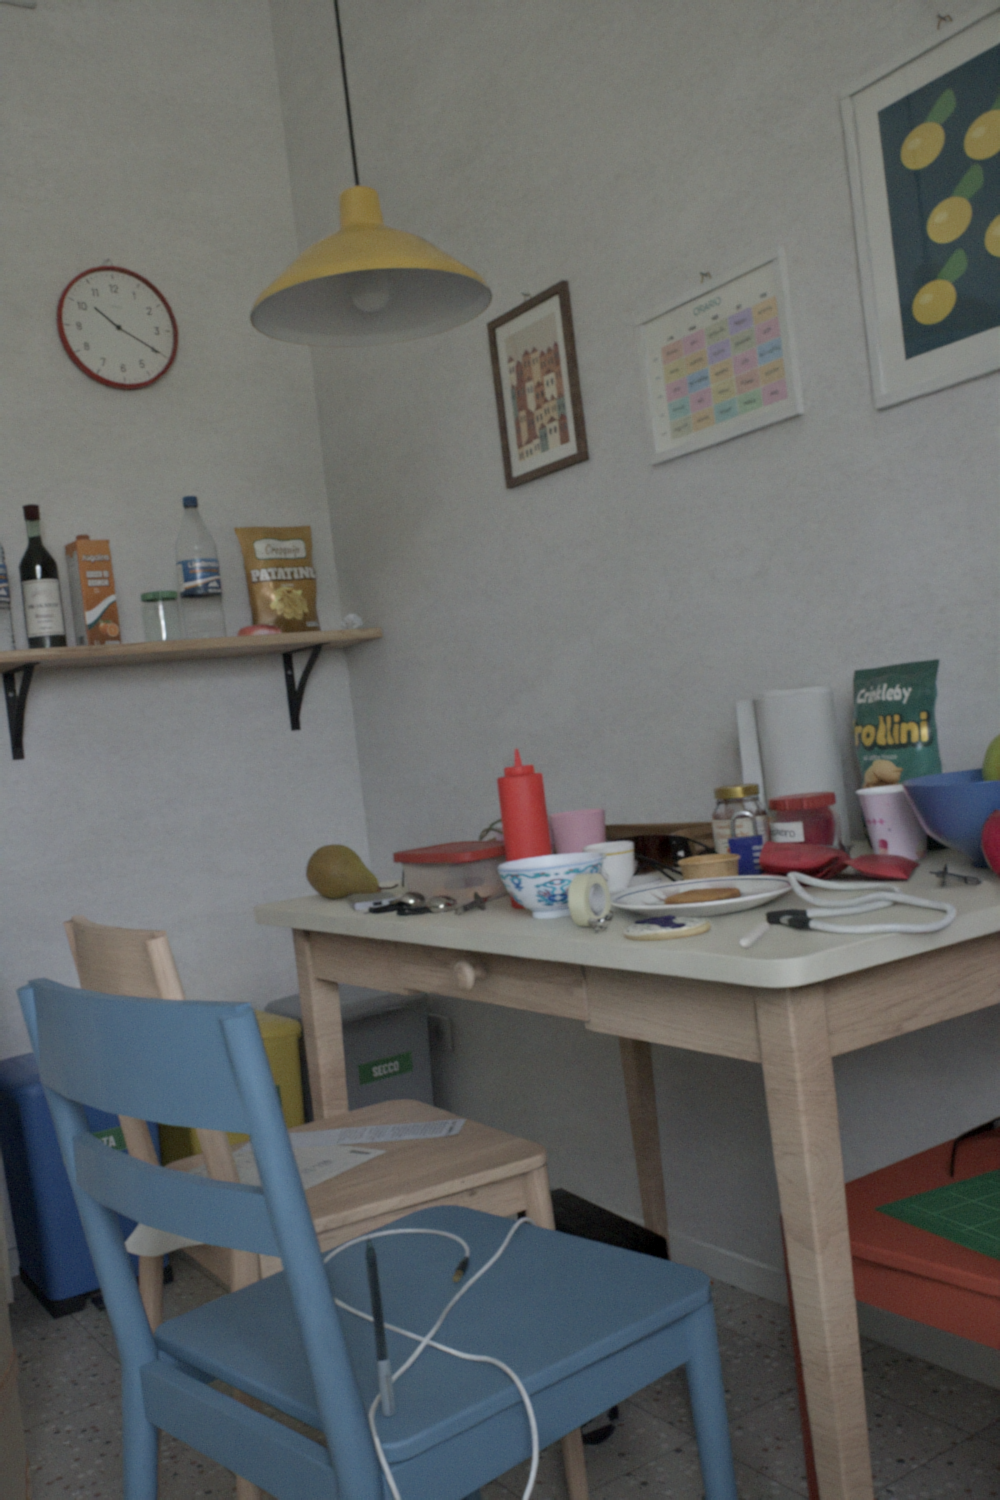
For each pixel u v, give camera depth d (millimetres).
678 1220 2429
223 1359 1200
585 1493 1683
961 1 1710
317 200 3123
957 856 1663
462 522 2767
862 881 1542
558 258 2424
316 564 3211
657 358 2228
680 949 1239
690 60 2107
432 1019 3062
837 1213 1206
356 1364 1160
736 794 1785
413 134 2767
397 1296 1293
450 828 2930
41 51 2920
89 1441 2030
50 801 2849
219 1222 1023
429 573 2892
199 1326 1277
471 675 2799
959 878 1414
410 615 2975
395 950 1785
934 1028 1914
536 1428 1111
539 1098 2755
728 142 2059
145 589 2983
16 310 2863
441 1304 1263
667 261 2195
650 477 2283
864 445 1908
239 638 2838
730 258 2081
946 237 1756
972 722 1808
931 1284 1244
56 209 2920
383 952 1813
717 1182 2331
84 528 2917
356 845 3230
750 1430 1845
